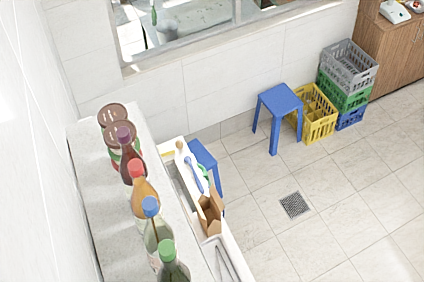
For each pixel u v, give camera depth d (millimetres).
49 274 435
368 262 2805
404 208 3067
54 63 1675
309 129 3349
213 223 1885
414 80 3834
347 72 3175
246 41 2955
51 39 2009
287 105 3203
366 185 3213
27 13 1142
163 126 3126
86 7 2214
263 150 3470
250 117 3563
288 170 3331
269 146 3401
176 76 2861
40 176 578
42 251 440
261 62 3175
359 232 2956
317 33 3257
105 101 2705
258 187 3235
